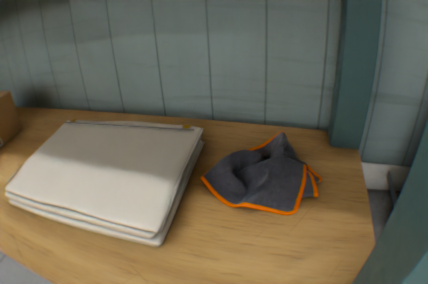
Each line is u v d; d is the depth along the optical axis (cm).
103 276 35.3
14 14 72.2
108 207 41.2
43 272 34.5
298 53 61.4
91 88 81.0
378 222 64.3
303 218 43.7
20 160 59.8
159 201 42.2
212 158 58.3
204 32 64.1
